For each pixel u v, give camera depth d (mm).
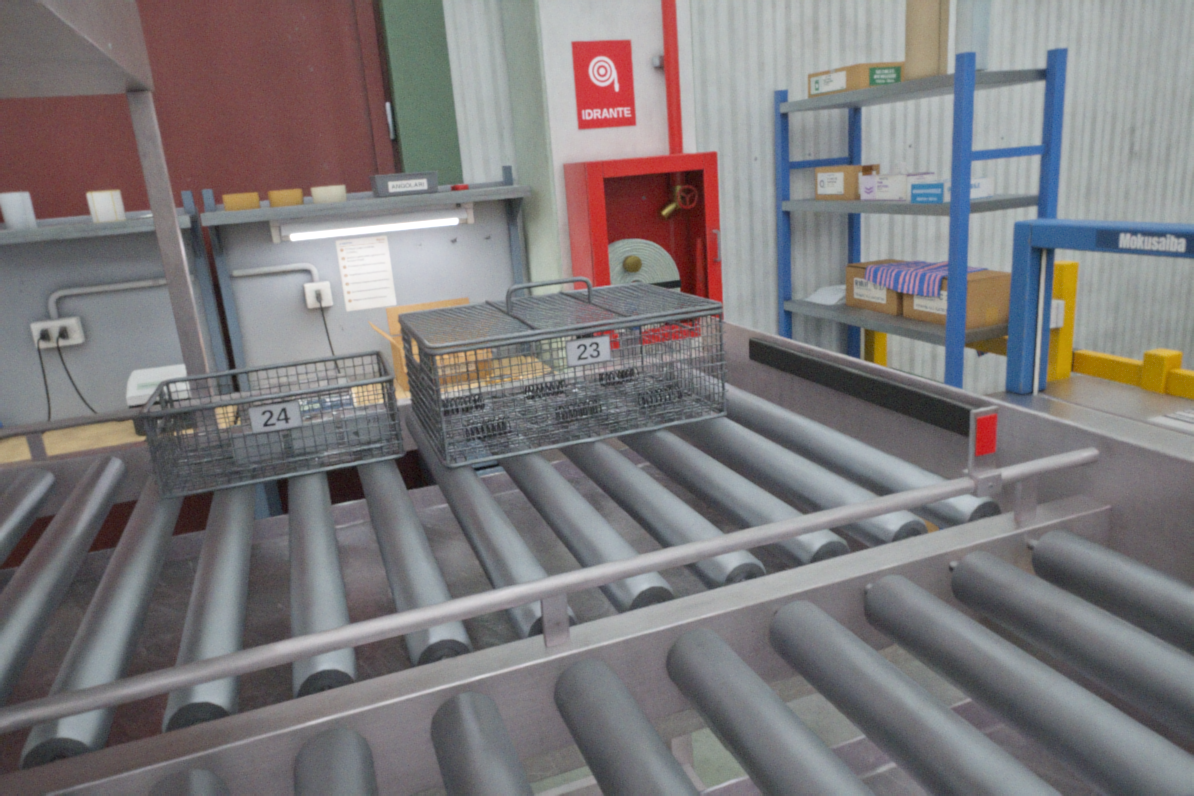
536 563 781
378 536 896
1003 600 672
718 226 2670
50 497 1160
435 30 2820
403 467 3231
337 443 1059
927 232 3709
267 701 888
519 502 1366
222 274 2716
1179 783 459
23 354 2603
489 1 2872
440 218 2734
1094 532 807
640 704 670
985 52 2534
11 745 849
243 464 1128
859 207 2895
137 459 1268
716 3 3144
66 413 2680
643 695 669
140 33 1180
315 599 734
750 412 1204
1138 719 667
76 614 1112
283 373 2878
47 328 2559
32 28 737
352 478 3173
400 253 2921
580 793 1698
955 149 2445
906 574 736
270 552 1254
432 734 575
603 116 2681
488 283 3051
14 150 2583
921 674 2519
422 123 2872
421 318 1206
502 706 627
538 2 2540
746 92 3261
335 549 865
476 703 573
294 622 719
